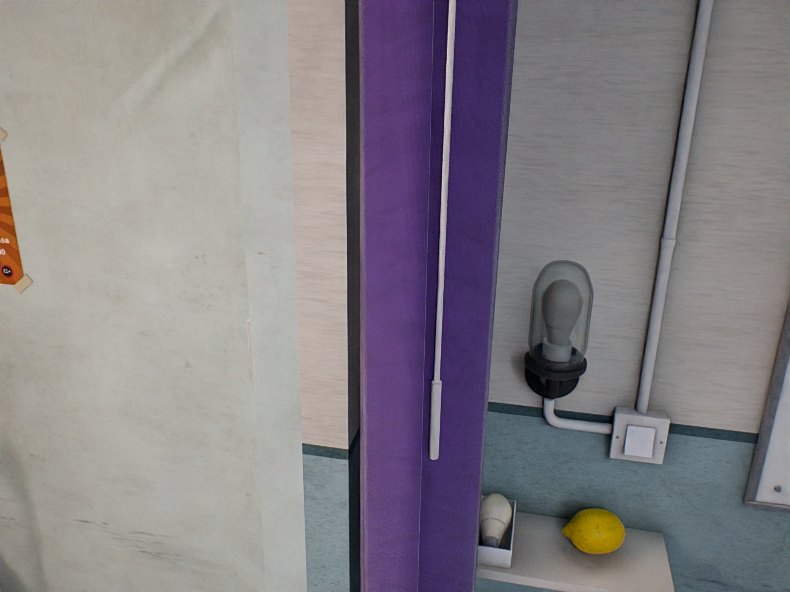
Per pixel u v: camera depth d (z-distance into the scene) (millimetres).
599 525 1184
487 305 962
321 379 1070
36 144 1259
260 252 1018
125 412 1427
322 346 1050
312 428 1104
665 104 1027
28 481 1548
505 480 1299
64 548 1597
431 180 887
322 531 1171
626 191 1080
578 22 1013
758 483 1179
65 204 1289
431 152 875
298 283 1023
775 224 1052
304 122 939
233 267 1263
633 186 1075
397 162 878
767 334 1110
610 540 1178
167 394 1390
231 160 1194
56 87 1214
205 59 1143
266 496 1170
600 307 1151
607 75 1029
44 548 1610
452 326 957
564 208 1108
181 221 1253
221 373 1346
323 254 999
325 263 1003
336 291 1015
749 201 1049
